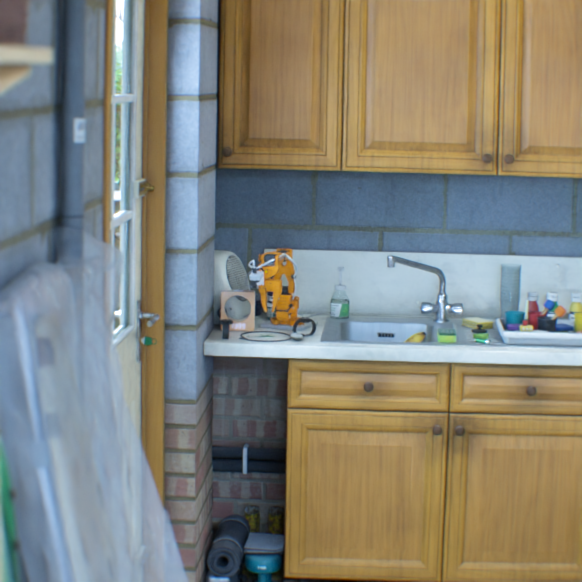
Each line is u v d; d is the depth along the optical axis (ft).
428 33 15.273
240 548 15.487
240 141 15.579
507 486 14.968
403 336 16.267
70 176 9.528
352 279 16.702
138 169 13.797
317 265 16.703
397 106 15.402
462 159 15.435
